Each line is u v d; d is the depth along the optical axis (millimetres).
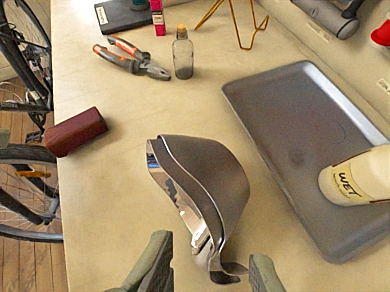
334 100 317
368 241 201
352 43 314
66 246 223
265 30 425
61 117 315
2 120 1300
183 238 226
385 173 163
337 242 217
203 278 207
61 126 269
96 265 213
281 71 339
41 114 1013
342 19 280
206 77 354
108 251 220
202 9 471
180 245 223
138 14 436
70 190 256
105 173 267
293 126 295
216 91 337
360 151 273
